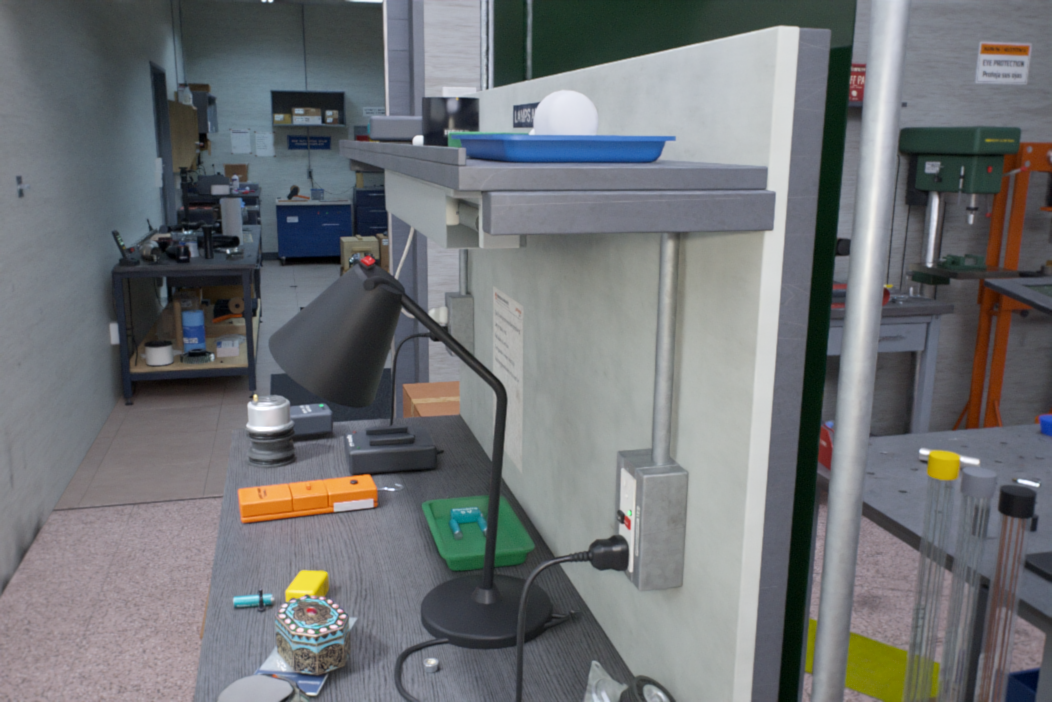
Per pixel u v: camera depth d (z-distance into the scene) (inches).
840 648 30.78
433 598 47.32
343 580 50.70
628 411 40.84
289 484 60.68
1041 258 179.21
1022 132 171.86
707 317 32.75
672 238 33.85
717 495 32.67
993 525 62.71
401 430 69.63
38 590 123.55
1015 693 80.81
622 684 37.67
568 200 26.18
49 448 149.92
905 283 172.77
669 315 34.49
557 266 50.29
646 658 40.20
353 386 43.86
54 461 152.65
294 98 438.65
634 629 41.46
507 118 59.48
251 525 57.75
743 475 30.71
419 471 67.34
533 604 46.68
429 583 50.45
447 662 42.88
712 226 27.46
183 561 132.34
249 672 41.93
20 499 132.61
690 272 33.93
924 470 73.09
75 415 169.27
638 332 39.22
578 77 45.26
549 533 54.56
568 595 49.27
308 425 73.34
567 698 40.20
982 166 149.45
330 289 43.86
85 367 179.69
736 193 27.42
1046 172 161.90
